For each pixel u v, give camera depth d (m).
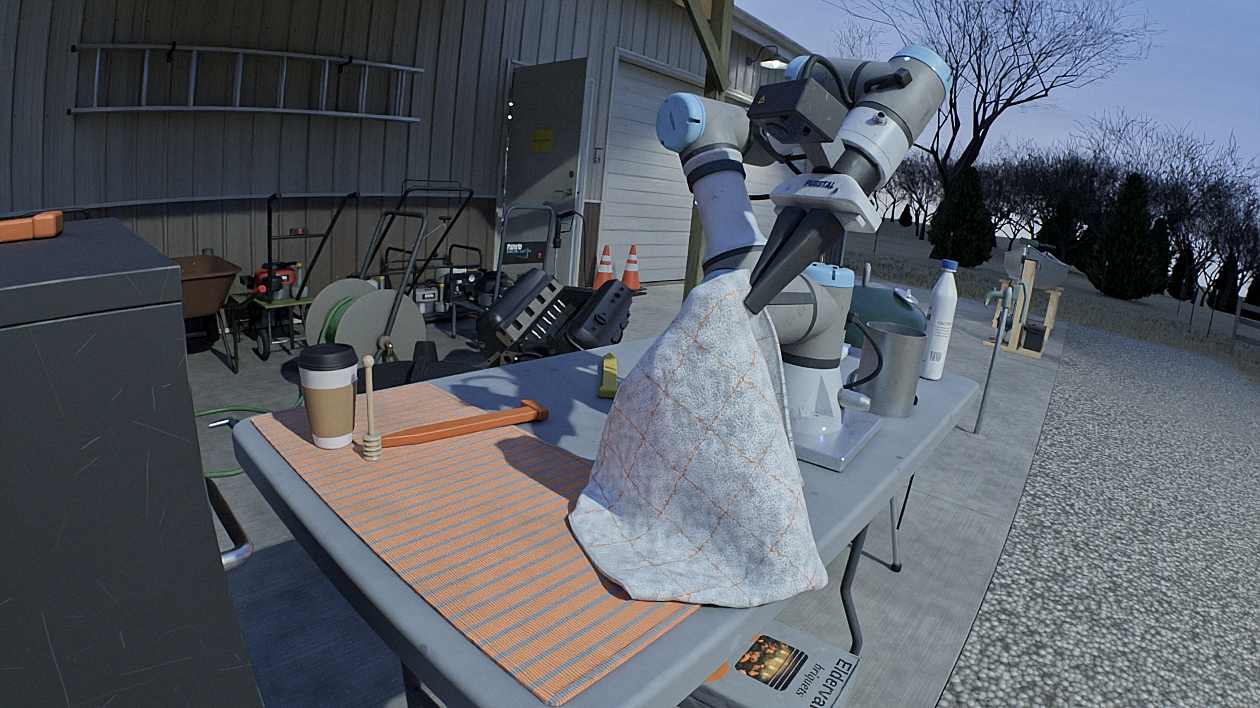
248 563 1.482
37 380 0.134
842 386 0.790
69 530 0.148
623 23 5.596
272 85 3.397
